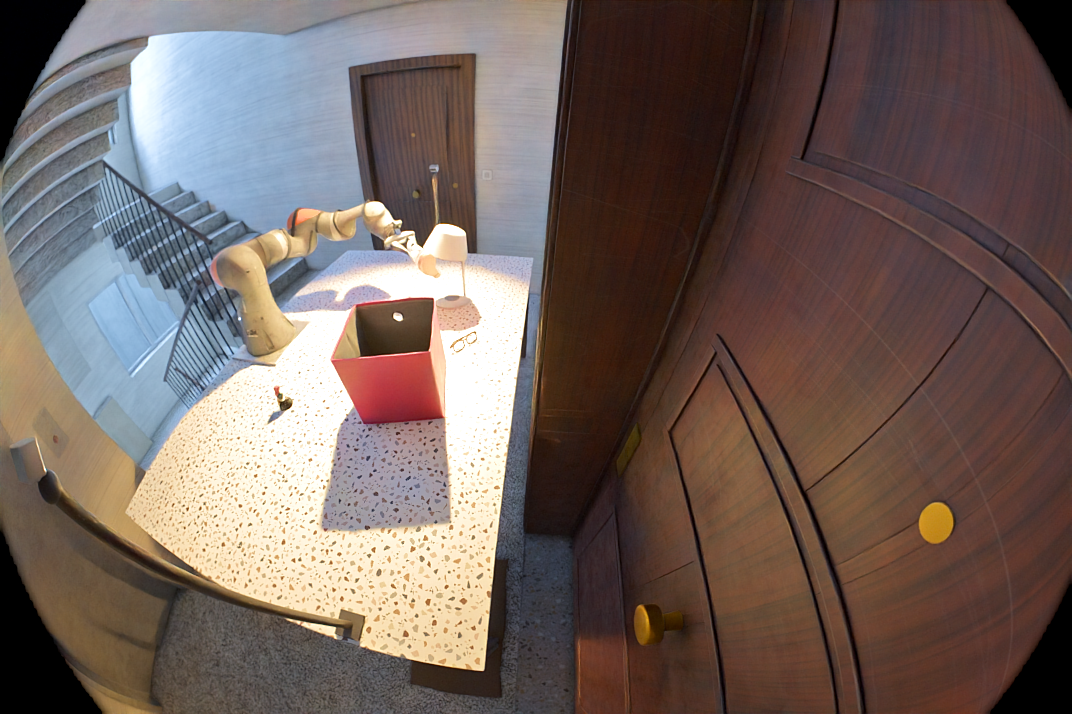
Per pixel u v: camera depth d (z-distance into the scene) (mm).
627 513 674
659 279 490
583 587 984
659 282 493
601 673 600
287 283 2631
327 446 787
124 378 2022
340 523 628
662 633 325
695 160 364
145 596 466
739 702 176
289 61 1562
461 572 593
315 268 2936
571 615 1100
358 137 2095
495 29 1629
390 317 950
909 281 130
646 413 641
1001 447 55
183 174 1984
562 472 929
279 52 1482
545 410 721
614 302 522
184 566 766
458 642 475
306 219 1133
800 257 243
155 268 1625
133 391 2173
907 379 131
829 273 208
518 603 1126
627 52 282
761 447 282
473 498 738
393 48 1662
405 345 1032
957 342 94
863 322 173
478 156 2278
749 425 308
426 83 1905
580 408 713
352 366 713
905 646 65
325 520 625
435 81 1901
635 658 453
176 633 511
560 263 478
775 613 193
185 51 1083
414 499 714
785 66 214
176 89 1321
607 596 698
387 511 677
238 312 912
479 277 1637
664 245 451
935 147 87
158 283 1589
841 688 91
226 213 2402
